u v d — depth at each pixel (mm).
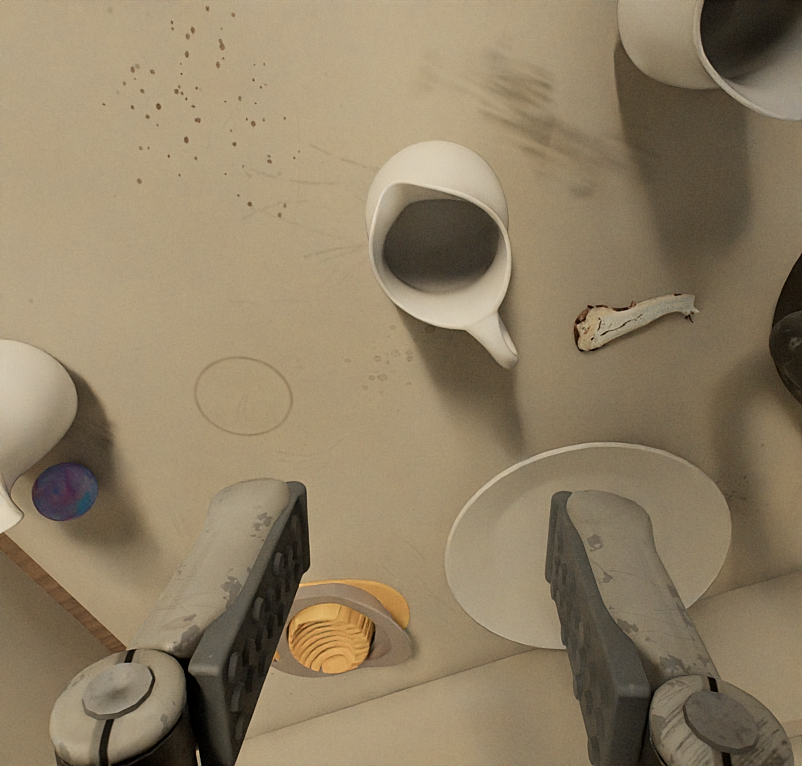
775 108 241
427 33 312
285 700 564
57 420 362
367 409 418
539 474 432
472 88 324
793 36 267
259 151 335
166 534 464
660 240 368
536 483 441
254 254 362
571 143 339
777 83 249
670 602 78
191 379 401
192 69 316
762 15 298
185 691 66
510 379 410
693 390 420
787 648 465
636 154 344
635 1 272
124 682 65
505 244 273
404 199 260
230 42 310
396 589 502
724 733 60
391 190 254
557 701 500
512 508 454
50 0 300
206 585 78
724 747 59
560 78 324
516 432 432
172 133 330
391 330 389
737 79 264
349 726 556
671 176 350
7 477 324
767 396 424
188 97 322
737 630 488
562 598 91
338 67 317
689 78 270
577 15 311
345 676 551
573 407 423
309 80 320
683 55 257
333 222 355
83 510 412
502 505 448
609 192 353
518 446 437
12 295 370
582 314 387
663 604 77
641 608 76
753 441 442
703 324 396
